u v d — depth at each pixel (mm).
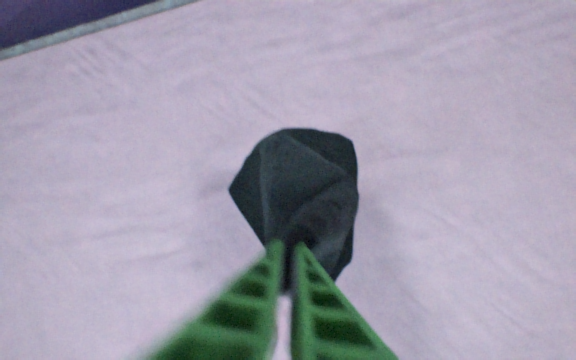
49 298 396
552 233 317
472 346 308
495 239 324
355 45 396
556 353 296
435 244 333
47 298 397
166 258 381
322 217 158
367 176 360
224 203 382
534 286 310
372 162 362
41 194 430
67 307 389
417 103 367
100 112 441
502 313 310
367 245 344
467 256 325
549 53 353
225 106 410
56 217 419
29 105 466
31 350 386
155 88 434
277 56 412
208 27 440
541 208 323
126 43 459
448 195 341
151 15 461
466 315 315
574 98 339
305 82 397
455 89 363
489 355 304
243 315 65
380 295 332
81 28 480
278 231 306
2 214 434
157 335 363
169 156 408
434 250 332
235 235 372
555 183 325
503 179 335
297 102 393
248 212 371
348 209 217
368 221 349
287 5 425
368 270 339
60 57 475
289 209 301
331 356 52
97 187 417
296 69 403
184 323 55
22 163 446
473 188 338
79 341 378
